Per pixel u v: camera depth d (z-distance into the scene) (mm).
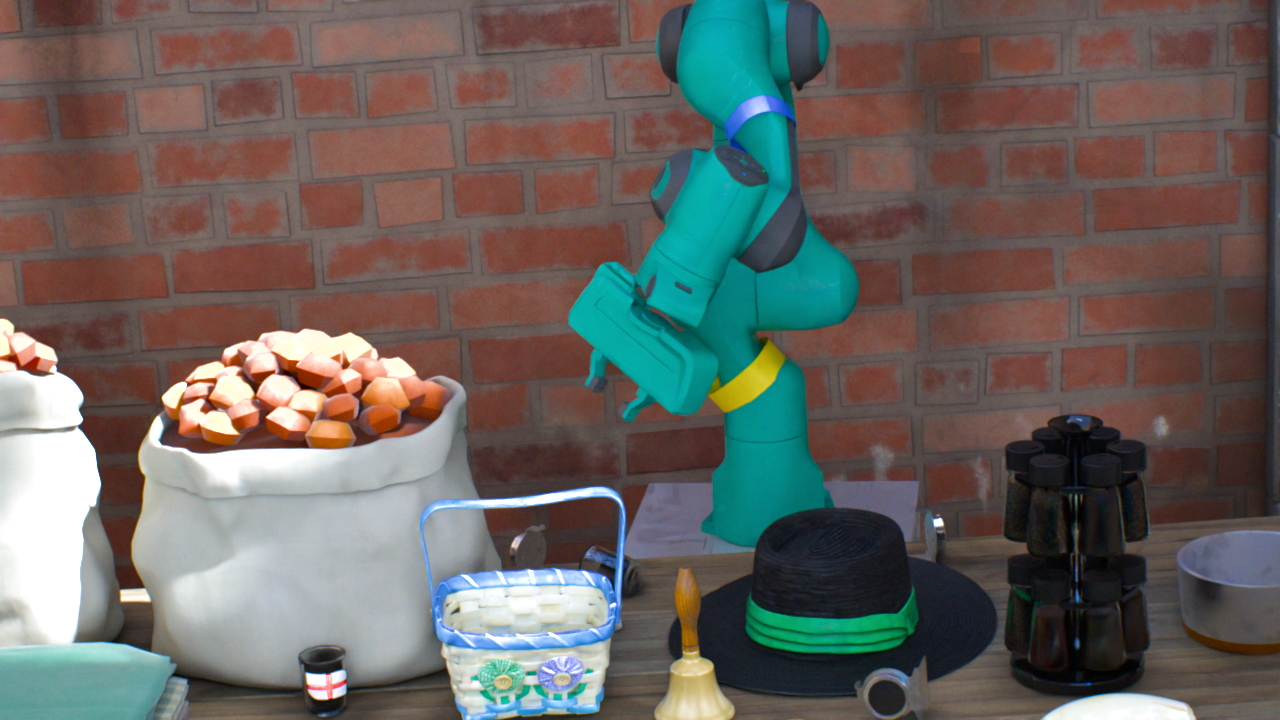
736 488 3488
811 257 3396
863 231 4214
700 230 2911
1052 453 2693
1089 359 4278
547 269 4223
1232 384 4297
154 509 2807
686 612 2649
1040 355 4275
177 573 2782
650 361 2966
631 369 2981
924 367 4276
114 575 2898
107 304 4228
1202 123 4177
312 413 2750
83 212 4185
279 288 4223
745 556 3115
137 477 4306
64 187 4172
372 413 2764
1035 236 4222
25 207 4182
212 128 4153
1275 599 2707
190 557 2777
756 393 3434
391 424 2768
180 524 2773
